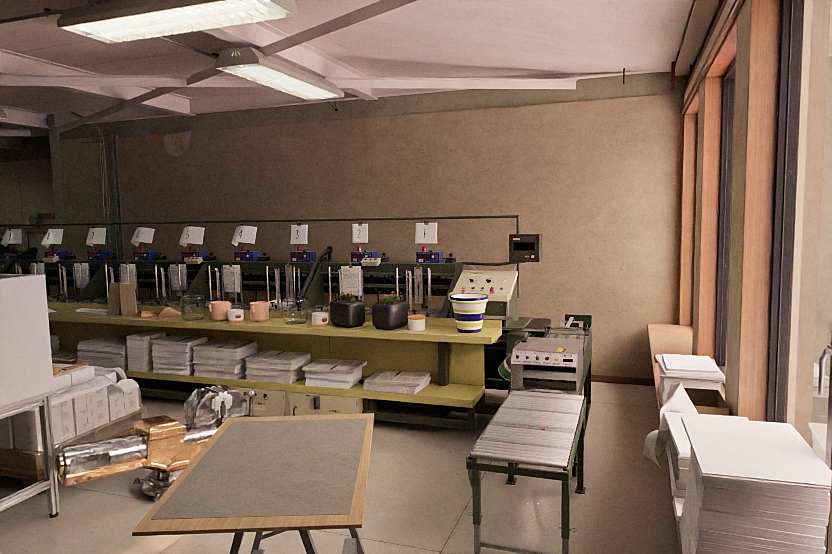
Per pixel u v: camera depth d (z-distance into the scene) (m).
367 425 2.340
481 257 6.071
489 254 6.040
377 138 6.317
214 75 4.758
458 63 5.354
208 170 7.063
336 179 6.522
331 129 6.484
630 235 5.578
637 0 3.566
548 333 4.743
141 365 5.289
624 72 5.265
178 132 7.166
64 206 7.867
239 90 6.597
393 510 3.347
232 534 3.125
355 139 6.402
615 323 5.700
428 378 4.709
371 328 4.585
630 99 5.463
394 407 5.150
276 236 6.844
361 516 1.630
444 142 6.081
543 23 4.088
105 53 5.046
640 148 5.476
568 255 5.783
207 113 7.003
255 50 4.144
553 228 5.805
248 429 2.318
